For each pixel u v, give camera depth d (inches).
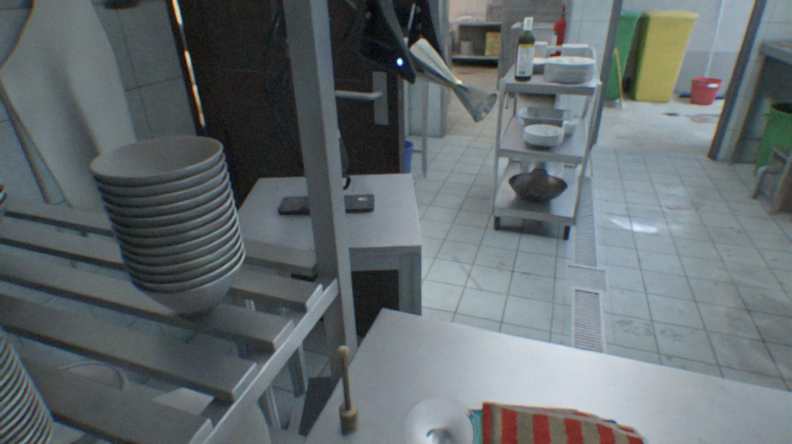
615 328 73.27
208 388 15.89
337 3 49.87
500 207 97.84
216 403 15.85
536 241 98.14
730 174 128.90
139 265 16.63
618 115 186.41
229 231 18.54
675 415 19.35
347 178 38.02
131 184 15.13
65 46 46.41
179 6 61.33
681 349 68.82
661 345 69.66
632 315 75.99
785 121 114.97
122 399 15.35
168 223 15.99
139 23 56.84
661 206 111.88
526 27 84.84
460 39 311.61
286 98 58.84
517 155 91.25
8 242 25.71
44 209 28.85
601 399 20.17
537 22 205.49
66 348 18.09
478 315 76.84
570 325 74.14
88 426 14.49
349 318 24.39
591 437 17.49
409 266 33.32
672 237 98.48
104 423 14.51
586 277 85.98
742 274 85.72
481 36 306.32
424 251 95.45
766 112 128.74
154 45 59.35
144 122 59.50
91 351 17.52
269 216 36.58
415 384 21.15
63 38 46.20
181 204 15.81
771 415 19.23
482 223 105.91
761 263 88.85
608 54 135.12
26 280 21.87
